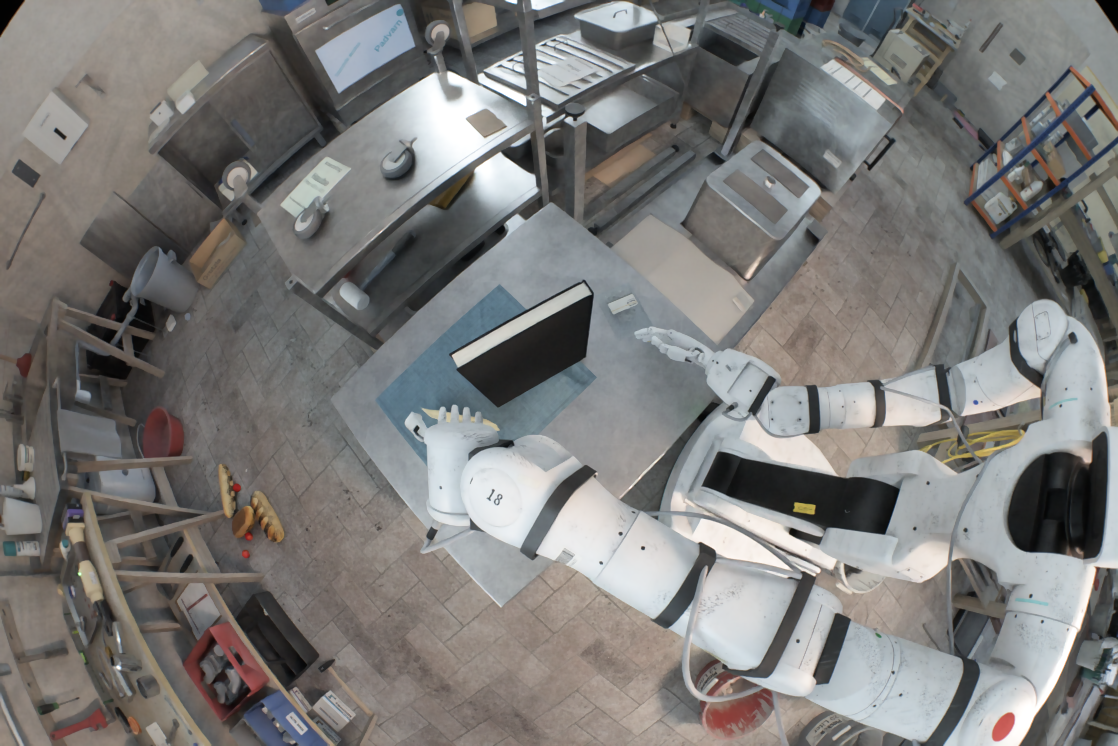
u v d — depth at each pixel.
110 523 0.985
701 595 0.264
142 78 0.717
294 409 1.448
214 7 0.747
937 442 1.156
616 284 0.850
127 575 0.628
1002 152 1.271
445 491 0.355
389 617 1.260
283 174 1.776
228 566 1.294
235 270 1.633
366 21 1.123
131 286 1.244
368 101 1.556
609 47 1.152
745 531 0.351
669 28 1.096
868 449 1.342
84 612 0.485
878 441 1.346
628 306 0.818
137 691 0.446
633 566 0.286
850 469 0.620
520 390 0.768
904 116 1.868
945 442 1.132
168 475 1.391
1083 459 0.135
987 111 1.685
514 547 0.739
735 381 0.633
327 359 1.491
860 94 0.940
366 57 1.303
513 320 0.515
